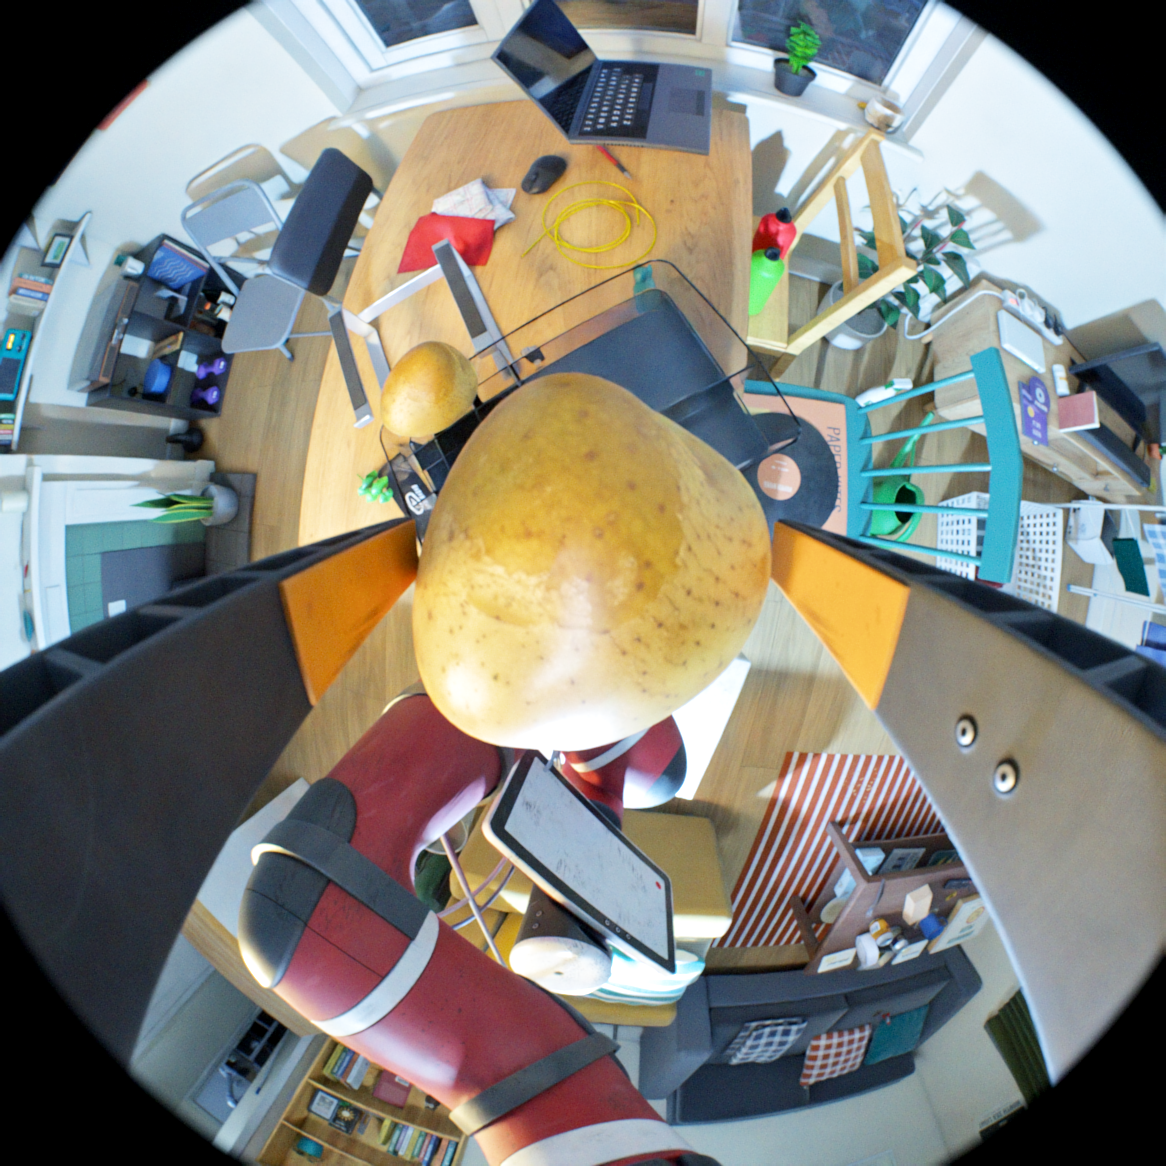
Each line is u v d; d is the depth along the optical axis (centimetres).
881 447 131.6
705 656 8.3
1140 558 70.9
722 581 7.9
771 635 143.3
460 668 8.1
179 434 132.5
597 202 60.6
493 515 7.1
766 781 150.2
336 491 71.5
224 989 185.1
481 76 51.4
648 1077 123.1
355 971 11.9
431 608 8.3
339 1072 89.8
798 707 145.7
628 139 45.8
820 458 91.4
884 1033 111.8
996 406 50.6
